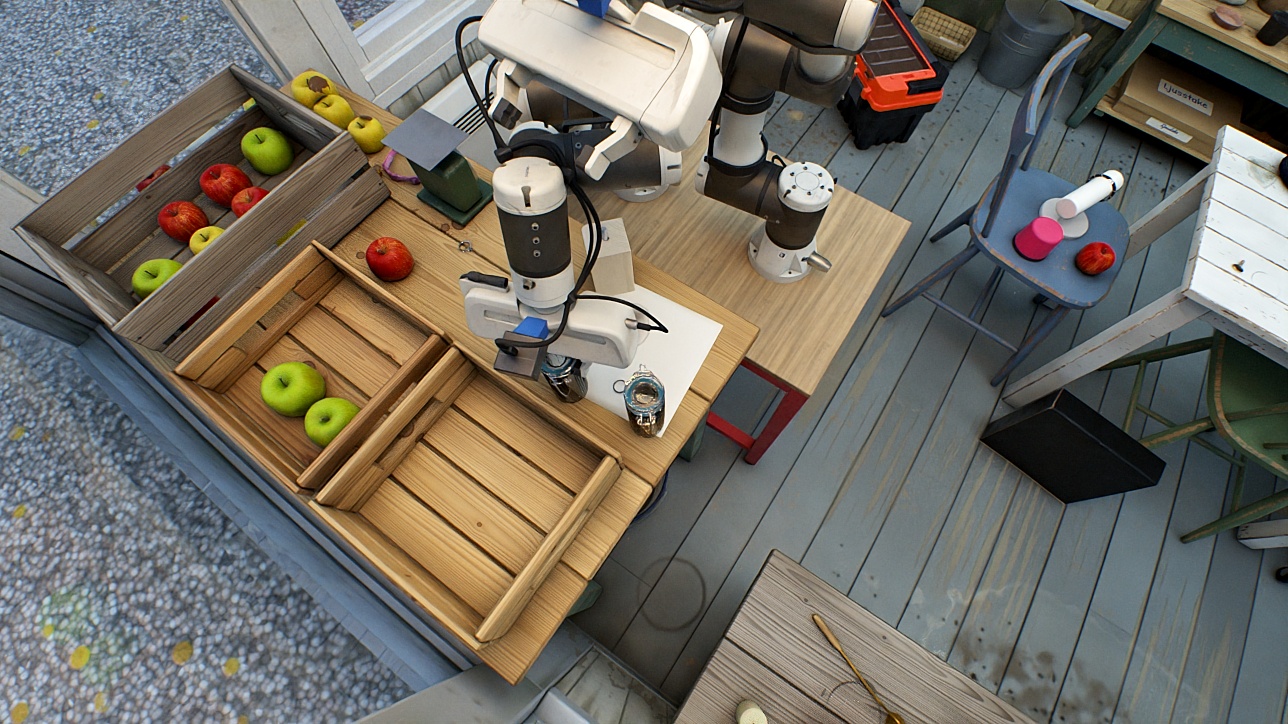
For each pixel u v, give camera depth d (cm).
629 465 71.1
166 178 81.0
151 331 65.2
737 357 77.8
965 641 130.2
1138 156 199.1
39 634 124.6
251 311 70.0
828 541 139.6
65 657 122.8
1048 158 196.8
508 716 58.5
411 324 78.9
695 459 147.8
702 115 36.4
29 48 215.0
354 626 76.4
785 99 205.3
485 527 66.8
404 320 78.3
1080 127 204.3
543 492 68.7
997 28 199.0
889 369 159.9
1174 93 185.4
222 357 69.9
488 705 57.7
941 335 164.9
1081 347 126.8
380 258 77.3
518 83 40.6
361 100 97.7
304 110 76.3
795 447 149.7
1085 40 107.8
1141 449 117.8
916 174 191.4
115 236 78.9
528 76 40.9
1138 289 173.8
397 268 78.6
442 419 72.3
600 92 36.1
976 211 129.5
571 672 92.8
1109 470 122.2
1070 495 139.1
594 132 52.0
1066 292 120.1
